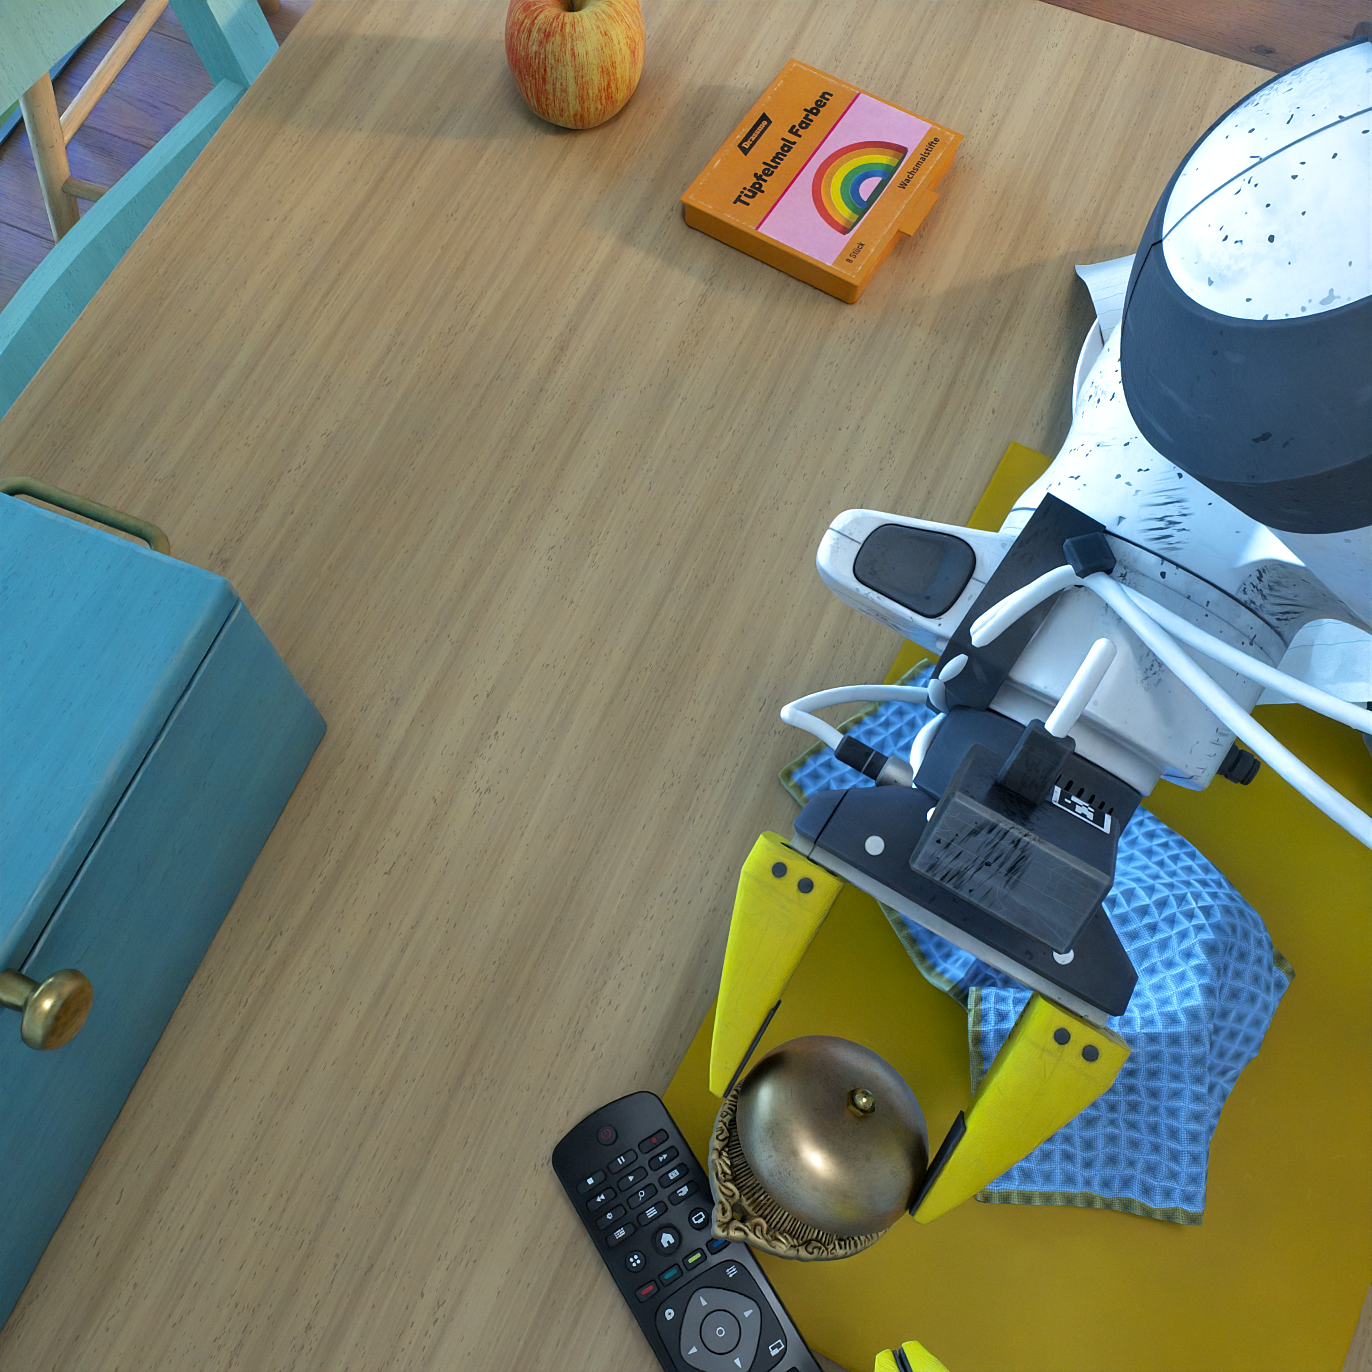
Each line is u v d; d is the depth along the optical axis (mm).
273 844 601
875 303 711
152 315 711
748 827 602
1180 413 275
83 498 567
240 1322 527
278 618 643
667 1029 569
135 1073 557
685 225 731
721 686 628
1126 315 292
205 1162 550
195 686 490
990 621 366
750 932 404
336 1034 569
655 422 684
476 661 634
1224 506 362
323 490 670
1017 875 314
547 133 757
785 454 676
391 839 601
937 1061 561
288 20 1814
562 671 632
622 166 747
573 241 728
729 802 607
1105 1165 538
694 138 755
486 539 659
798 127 731
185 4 814
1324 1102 554
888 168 720
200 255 726
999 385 691
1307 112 256
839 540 388
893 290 714
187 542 659
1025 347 700
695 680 630
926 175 718
